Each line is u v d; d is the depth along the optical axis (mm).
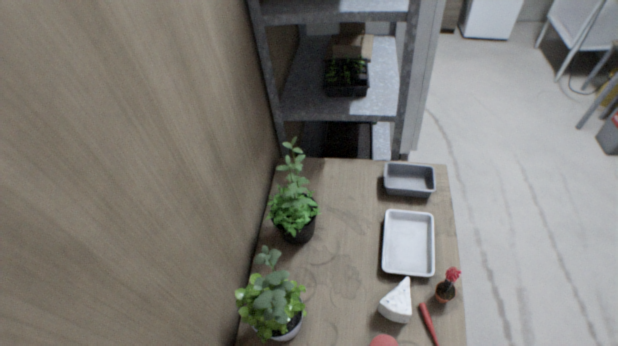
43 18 270
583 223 1826
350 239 980
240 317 928
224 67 683
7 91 245
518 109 2413
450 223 977
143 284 474
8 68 245
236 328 898
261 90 960
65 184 313
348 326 850
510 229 1853
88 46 318
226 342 827
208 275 708
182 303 598
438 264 913
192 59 544
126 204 422
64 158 308
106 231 386
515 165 2105
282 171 1144
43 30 270
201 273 674
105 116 359
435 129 2336
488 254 1786
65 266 321
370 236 979
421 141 2279
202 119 617
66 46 293
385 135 1552
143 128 439
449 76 2698
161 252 520
